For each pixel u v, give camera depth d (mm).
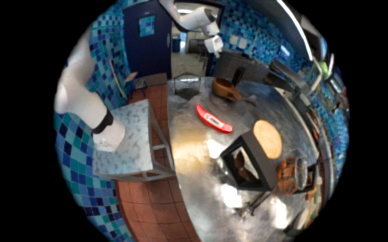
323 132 523
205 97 369
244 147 135
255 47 1506
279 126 348
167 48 1227
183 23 196
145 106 406
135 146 283
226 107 352
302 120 454
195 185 180
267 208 131
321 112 997
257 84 598
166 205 659
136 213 460
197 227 108
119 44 626
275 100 513
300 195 116
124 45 755
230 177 200
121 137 277
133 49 924
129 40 716
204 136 263
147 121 357
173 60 3139
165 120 1329
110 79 734
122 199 506
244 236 74
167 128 1254
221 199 163
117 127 258
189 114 303
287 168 157
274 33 946
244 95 437
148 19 546
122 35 541
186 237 391
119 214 277
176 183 850
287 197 137
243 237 72
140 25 582
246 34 1185
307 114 415
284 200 133
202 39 3872
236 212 138
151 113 493
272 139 288
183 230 467
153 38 935
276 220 84
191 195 164
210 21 188
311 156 253
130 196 586
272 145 271
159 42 1057
